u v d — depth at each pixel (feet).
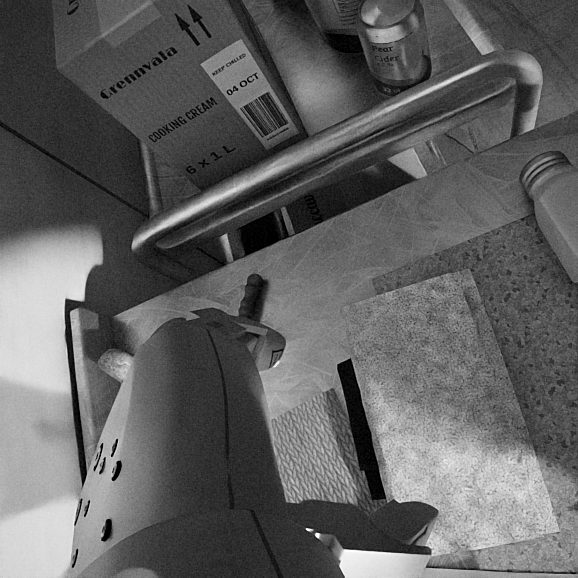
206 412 0.342
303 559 0.237
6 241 1.396
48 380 1.349
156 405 0.341
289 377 1.327
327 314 1.338
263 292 1.438
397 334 1.208
